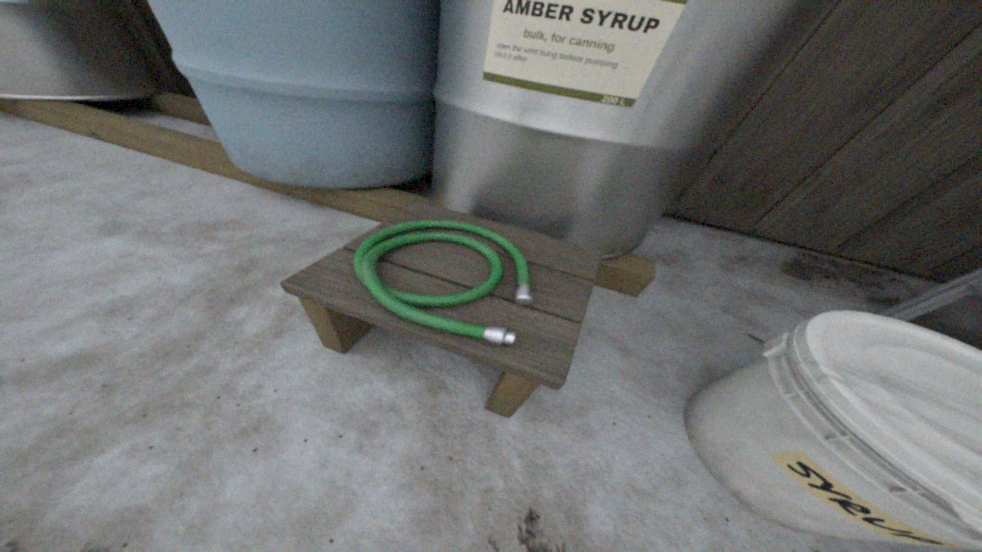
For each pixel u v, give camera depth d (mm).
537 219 585
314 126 662
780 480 347
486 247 483
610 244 656
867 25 673
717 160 943
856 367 318
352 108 656
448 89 528
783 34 391
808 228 997
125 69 1150
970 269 928
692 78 399
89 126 992
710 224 1135
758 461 364
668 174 534
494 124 487
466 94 495
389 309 353
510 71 428
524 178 530
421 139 820
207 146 919
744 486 389
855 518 306
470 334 344
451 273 445
